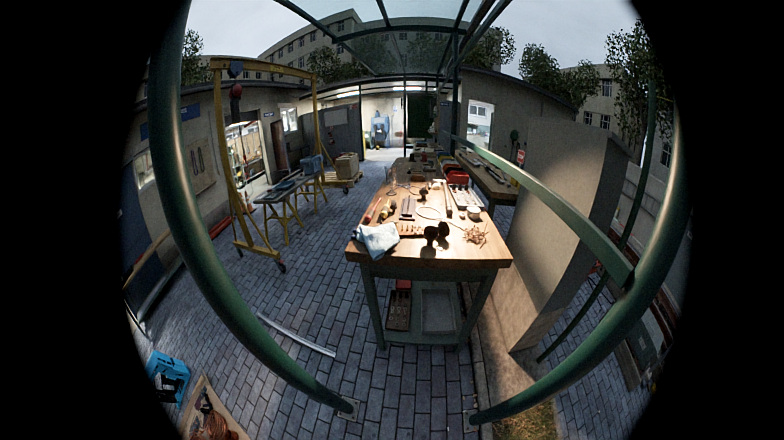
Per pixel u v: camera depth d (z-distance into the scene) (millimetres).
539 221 748
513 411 308
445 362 944
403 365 940
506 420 516
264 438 305
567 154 496
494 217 2569
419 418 648
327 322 1165
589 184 377
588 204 388
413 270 633
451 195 998
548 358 756
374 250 567
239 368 597
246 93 2515
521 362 792
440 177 1303
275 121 3679
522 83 3684
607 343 97
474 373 836
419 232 658
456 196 976
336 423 576
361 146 5734
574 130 424
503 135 4844
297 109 4995
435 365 934
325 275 1587
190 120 1029
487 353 915
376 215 803
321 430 513
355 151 5832
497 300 1191
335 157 5853
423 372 895
